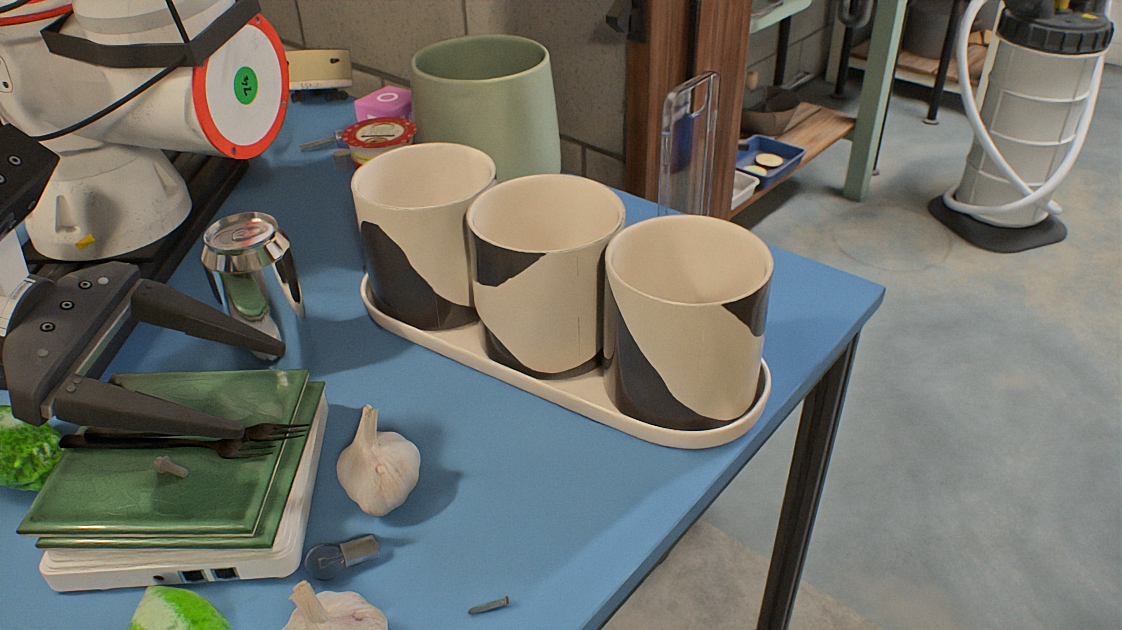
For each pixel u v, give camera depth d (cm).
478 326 67.3
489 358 67.3
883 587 147.2
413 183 74.8
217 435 46.8
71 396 44.2
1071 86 209.5
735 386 58.5
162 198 76.8
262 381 59.5
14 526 55.8
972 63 312.9
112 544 49.3
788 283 76.5
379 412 64.2
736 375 57.8
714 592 147.7
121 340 71.3
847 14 279.2
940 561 151.1
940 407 183.6
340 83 110.6
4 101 67.4
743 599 146.3
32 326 46.1
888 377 192.1
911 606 143.7
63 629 49.3
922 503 162.1
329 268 80.6
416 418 63.6
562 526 55.0
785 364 67.4
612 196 64.9
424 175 74.6
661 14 90.3
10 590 51.6
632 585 52.9
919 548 153.6
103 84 63.0
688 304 53.4
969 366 194.3
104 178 72.5
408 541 54.3
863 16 274.6
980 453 172.2
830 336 70.2
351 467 54.4
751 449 61.8
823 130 243.4
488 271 61.4
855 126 246.4
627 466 59.1
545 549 53.5
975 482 165.9
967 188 239.5
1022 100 215.1
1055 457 170.4
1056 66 206.7
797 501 92.0
